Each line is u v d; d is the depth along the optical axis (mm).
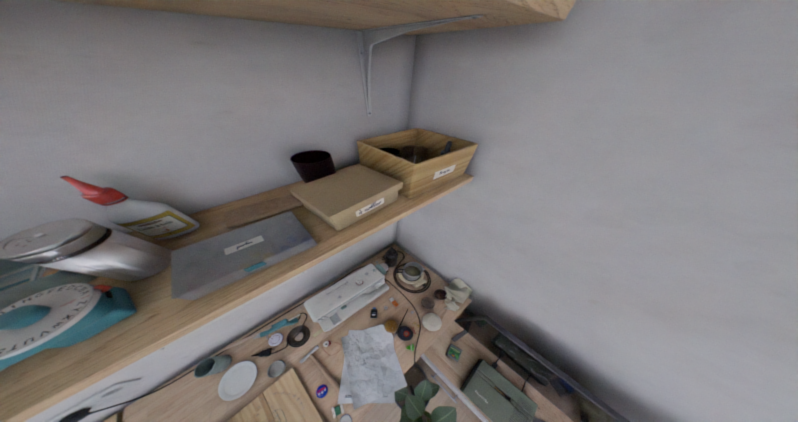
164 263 258
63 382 168
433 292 1000
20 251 167
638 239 336
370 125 466
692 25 192
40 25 167
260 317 843
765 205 227
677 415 529
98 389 535
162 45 211
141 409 661
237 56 251
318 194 311
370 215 351
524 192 427
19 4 157
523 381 886
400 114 500
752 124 202
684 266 315
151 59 213
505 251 592
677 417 533
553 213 412
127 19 189
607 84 252
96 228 201
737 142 215
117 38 192
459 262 844
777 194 218
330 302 728
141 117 238
